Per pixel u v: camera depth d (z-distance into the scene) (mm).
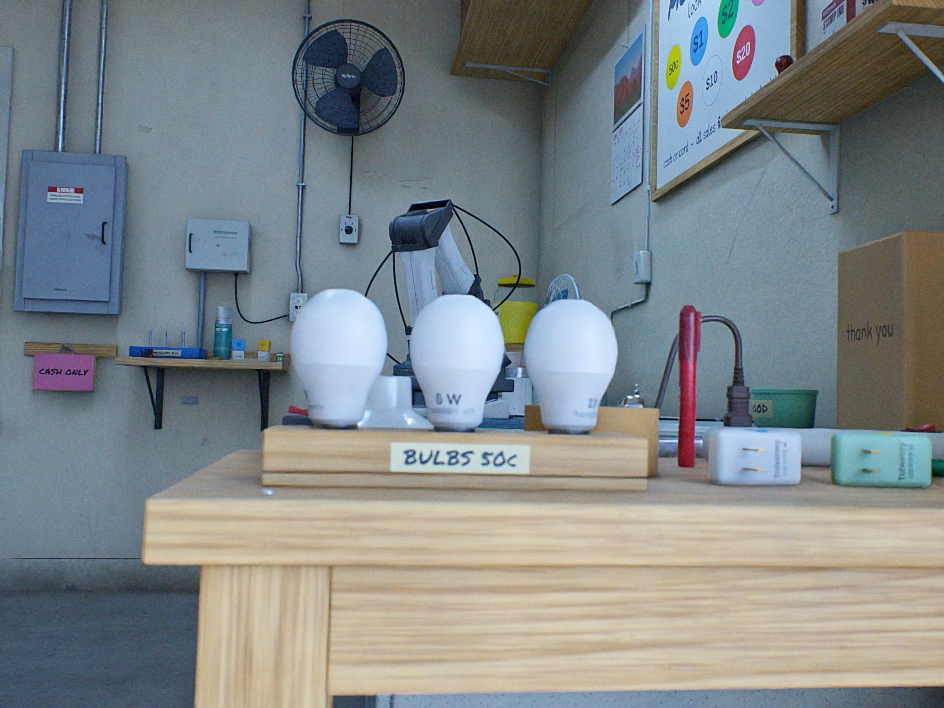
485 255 3678
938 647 489
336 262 3596
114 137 3505
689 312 729
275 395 3538
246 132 3574
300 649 442
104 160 3404
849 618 483
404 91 3667
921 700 938
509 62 3486
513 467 508
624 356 2461
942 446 792
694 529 460
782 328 1554
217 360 3184
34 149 3463
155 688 2320
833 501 497
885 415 1003
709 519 461
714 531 461
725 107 1811
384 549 438
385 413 695
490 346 523
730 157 1799
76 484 3423
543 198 3628
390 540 439
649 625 468
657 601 469
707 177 1915
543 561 449
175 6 3561
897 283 986
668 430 1021
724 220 1817
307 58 3380
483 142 3700
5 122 3438
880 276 1023
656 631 469
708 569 474
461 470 504
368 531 438
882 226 1267
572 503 454
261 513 431
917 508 478
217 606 438
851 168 1353
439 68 3691
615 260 2580
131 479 3450
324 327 507
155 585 3443
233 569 440
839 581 483
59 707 2164
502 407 1255
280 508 433
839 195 1384
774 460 581
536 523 449
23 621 2937
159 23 3550
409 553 440
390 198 3637
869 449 596
